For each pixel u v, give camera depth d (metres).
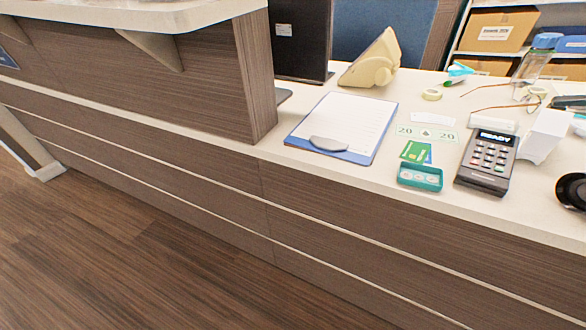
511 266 0.511
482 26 1.931
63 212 1.538
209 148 0.775
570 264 0.453
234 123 0.649
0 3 0.585
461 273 0.587
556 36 0.734
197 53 0.564
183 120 0.750
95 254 1.299
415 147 0.618
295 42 0.682
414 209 0.539
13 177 1.829
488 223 0.469
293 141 0.661
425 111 0.751
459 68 0.871
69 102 1.067
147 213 1.488
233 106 0.612
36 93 1.174
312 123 0.716
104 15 0.447
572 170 0.532
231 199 0.907
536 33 2.063
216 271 1.186
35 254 1.327
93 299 1.127
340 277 0.873
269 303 1.063
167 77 0.665
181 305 1.079
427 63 2.021
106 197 1.613
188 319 1.036
